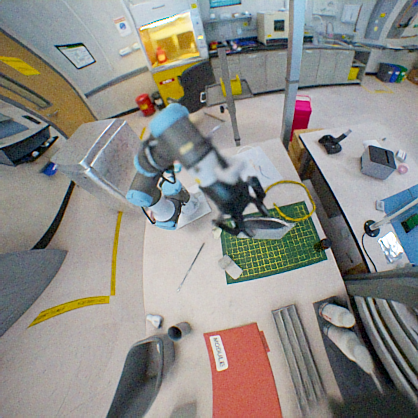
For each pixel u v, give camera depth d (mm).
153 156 259
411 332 365
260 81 2697
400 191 761
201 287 603
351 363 385
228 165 223
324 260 623
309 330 464
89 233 1568
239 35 2485
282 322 493
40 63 1755
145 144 236
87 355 925
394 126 2238
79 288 1179
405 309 445
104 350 924
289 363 399
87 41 1811
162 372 359
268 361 408
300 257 644
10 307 1083
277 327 486
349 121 2357
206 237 734
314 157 963
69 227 1618
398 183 793
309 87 3047
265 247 684
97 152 1087
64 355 947
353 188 813
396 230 641
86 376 879
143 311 1088
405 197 733
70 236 1538
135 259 1396
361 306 432
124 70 2428
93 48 1898
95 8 1603
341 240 1195
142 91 2889
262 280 606
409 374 333
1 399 919
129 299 1146
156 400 383
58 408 848
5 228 1289
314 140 1049
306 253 650
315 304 523
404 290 264
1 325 1066
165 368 373
